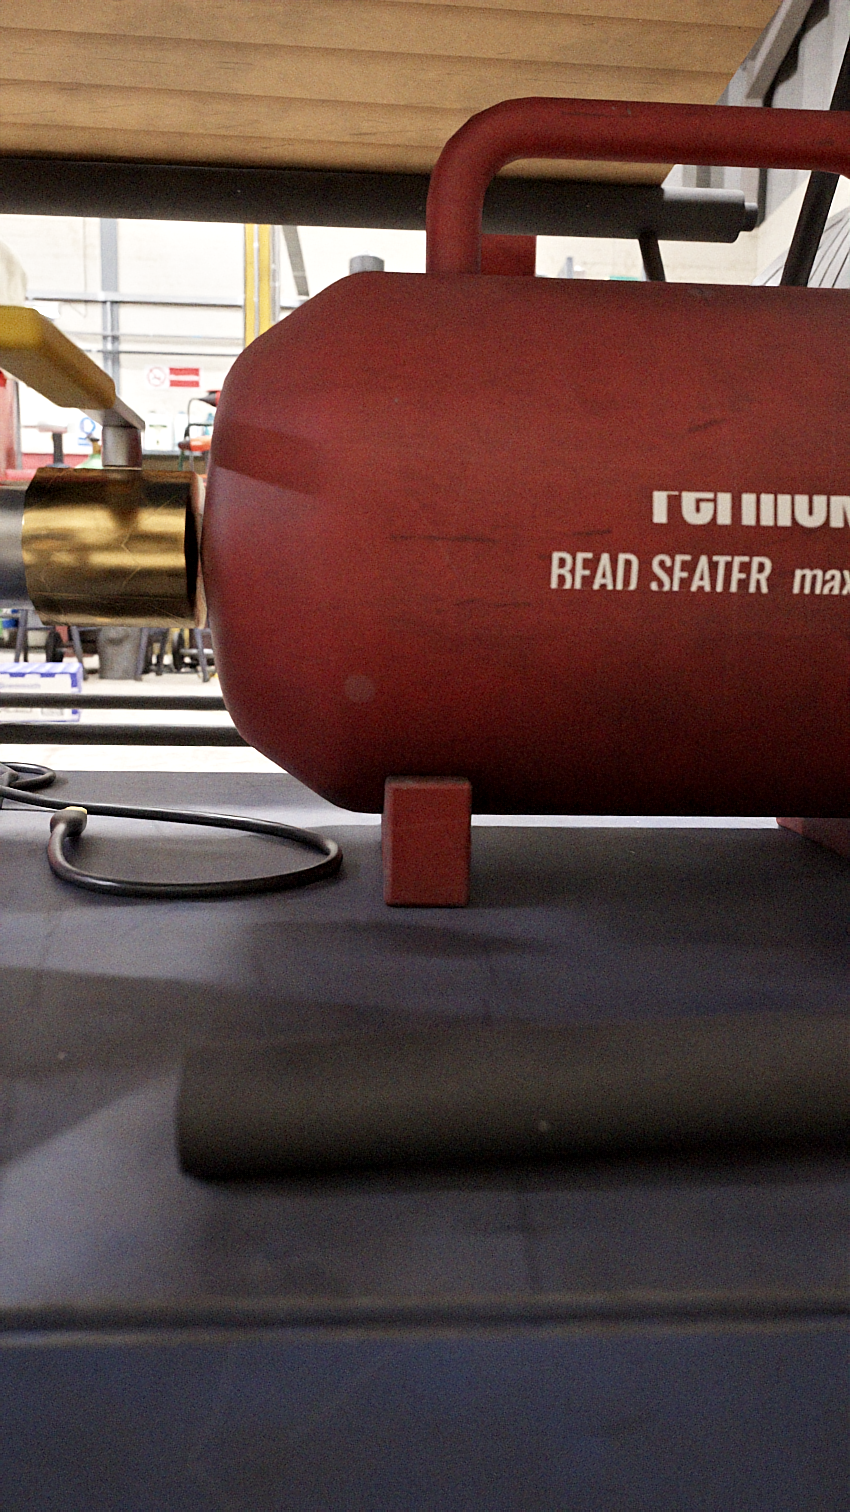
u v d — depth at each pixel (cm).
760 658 33.5
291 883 38.0
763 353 33.6
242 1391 15.0
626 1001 27.3
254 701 36.4
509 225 126.7
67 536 38.2
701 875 41.5
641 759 36.0
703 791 38.0
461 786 35.3
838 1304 15.5
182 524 38.6
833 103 80.4
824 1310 15.5
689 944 32.4
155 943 31.5
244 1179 18.3
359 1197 17.8
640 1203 17.7
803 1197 18.0
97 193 122.5
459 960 30.4
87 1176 18.3
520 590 32.3
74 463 753.4
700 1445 15.5
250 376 35.0
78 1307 14.9
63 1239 16.4
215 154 121.3
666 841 48.0
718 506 32.2
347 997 27.3
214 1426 15.0
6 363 29.3
